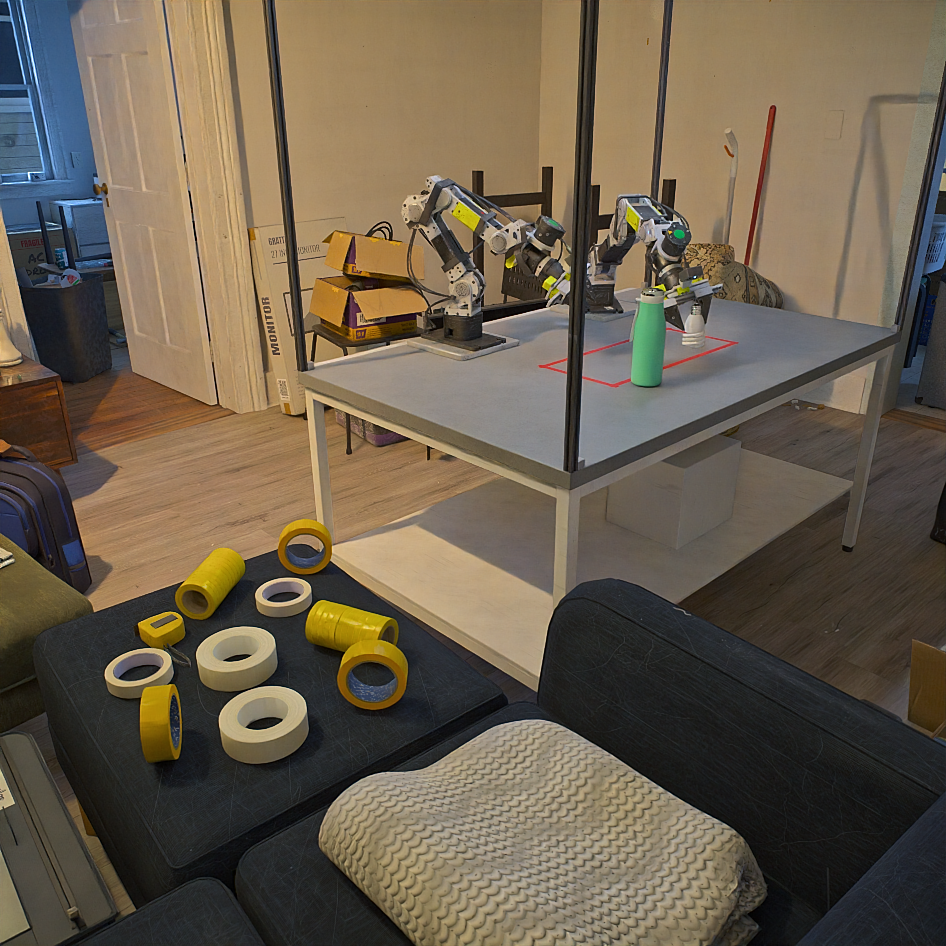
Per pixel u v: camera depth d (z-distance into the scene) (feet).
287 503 10.150
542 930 2.927
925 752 3.108
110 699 4.594
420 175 14.164
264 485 10.624
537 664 6.020
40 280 14.458
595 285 8.630
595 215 11.716
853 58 11.592
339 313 11.066
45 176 21.824
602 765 3.786
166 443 11.934
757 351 7.436
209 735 4.320
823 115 12.084
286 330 12.475
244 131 11.842
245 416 12.923
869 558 8.868
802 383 6.891
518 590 6.921
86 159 22.196
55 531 7.897
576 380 4.831
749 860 3.410
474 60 14.253
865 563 8.774
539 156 15.929
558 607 4.387
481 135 14.828
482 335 7.630
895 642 7.510
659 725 3.947
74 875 4.106
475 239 14.282
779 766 3.451
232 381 12.858
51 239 20.645
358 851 3.356
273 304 12.288
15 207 21.376
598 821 3.568
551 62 15.133
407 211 7.225
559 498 5.237
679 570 7.196
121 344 16.548
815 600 8.140
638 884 3.281
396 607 8.072
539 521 8.039
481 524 7.990
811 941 2.053
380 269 10.855
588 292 7.084
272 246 12.170
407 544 7.642
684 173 13.895
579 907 3.098
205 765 4.132
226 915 3.408
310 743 4.274
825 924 2.102
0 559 6.192
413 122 13.761
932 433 12.107
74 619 5.380
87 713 4.533
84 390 14.122
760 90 12.621
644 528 7.718
